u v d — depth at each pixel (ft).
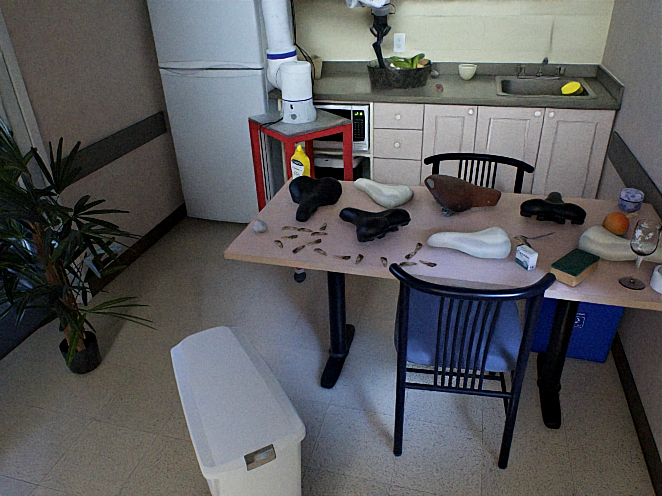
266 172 10.613
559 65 10.095
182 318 8.585
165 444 6.318
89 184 8.893
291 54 8.617
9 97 7.290
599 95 8.779
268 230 6.132
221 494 3.884
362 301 8.834
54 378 7.412
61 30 7.944
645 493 5.507
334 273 6.718
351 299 8.898
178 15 9.418
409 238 5.834
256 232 6.098
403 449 6.135
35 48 7.506
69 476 5.954
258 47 9.402
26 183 6.322
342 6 10.693
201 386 4.314
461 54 10.536
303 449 6.186
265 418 4.024
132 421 6.658
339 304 6.969
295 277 9.313
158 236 11.083
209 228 11.497
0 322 8.654
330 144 10.198
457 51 10.529
